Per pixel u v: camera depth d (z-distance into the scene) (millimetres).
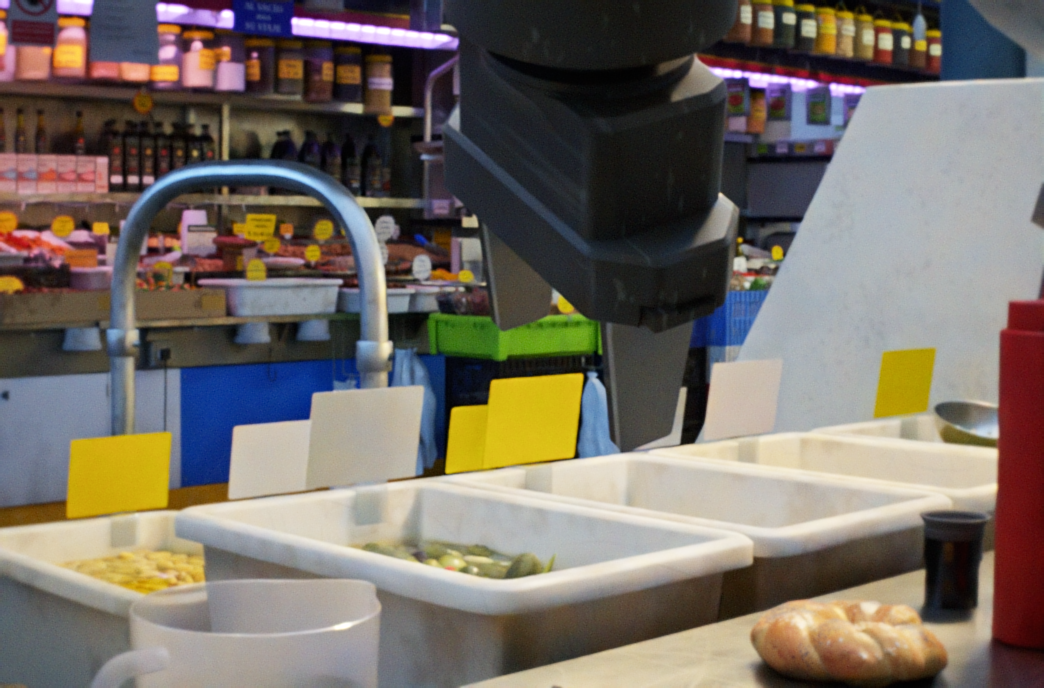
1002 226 1536
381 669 880
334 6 6135
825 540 969
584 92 480
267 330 6104
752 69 8820
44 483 5589
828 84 9315
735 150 9813
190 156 7048
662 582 868
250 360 6174
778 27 8084
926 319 1599
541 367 6293
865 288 1648
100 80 7047
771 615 809
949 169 1574
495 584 799
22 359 5512
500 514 1062
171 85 6621
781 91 8814
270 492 1419
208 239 6728
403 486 1111
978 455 1294
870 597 957
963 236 1566
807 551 957
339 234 7859
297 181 1948
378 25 7023
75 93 6608
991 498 1106
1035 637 828
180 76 6668
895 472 1346
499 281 588
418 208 8060
